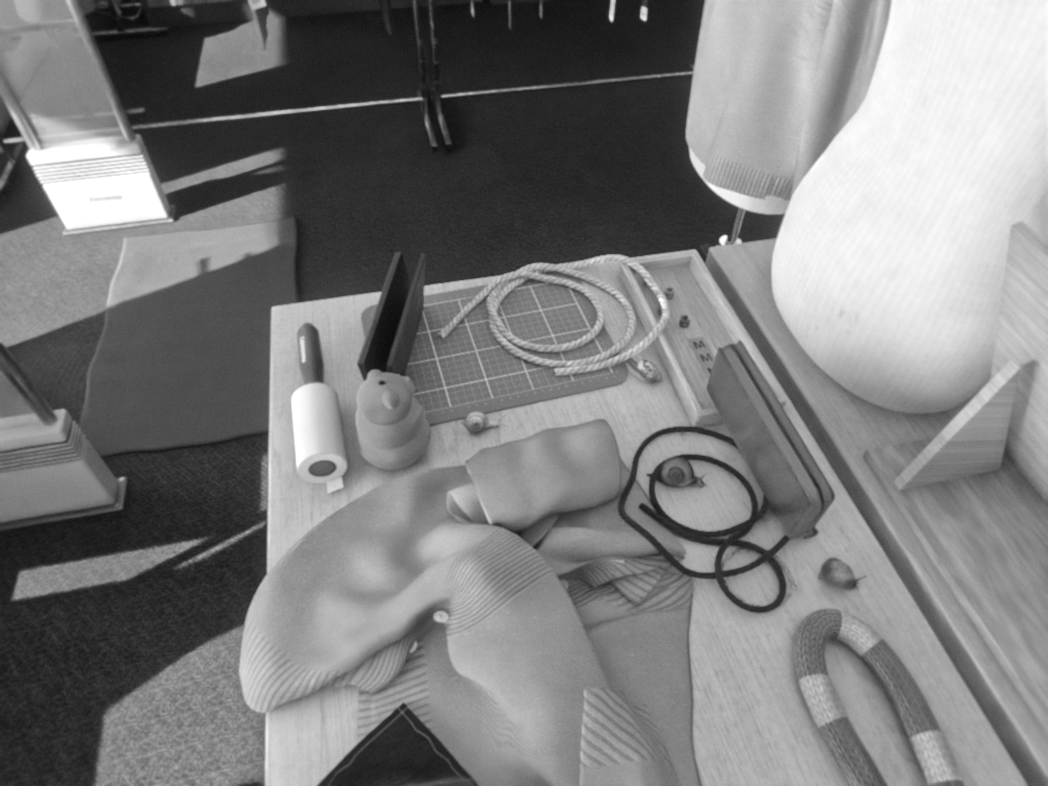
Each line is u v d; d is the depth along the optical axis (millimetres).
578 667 564
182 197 2675
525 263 2428
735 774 565
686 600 659
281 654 612
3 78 2134
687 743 578
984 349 730
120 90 3255
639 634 632
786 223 892
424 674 610
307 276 2370
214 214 2602
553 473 700
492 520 662
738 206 1470
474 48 3588
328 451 715
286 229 2527
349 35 3683
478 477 700
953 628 650
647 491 745
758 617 654
